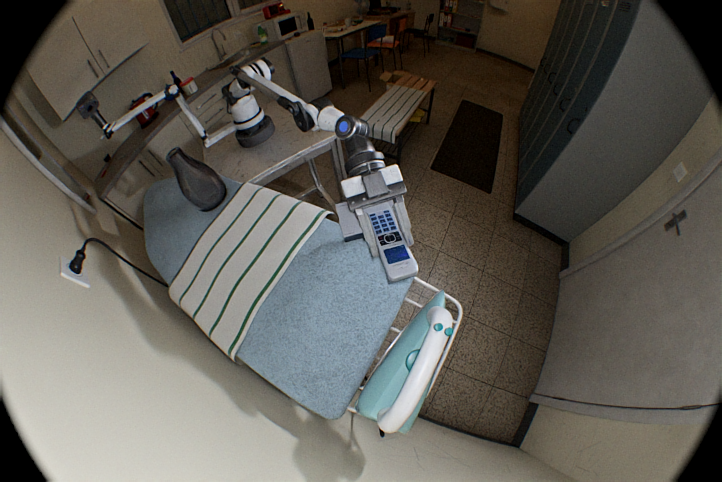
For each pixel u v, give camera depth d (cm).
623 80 29.3
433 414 100.1
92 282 26.0
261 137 69.6
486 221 146.5
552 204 111.6
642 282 47.4
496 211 149.5
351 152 33.4
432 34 332.4
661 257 37.4
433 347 27.0
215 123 133.4
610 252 76.5
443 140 182.2
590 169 75.5
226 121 141.5
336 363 37.9
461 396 102.7
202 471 13.7
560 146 84.2
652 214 44.8
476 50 319.2
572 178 88.1
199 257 48.9
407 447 51.0
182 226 54.0
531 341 110.0
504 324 116.8
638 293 48.5
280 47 139.7
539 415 78.9
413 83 155.2
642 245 51.4
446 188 160.0
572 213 105.3
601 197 81.3
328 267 45.8
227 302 43.7
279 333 40.7
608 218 83.1
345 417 57.7
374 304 42.1
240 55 142.6
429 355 26.6
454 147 177.8
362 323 40.8
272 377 37.1
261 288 44.6
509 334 113.9
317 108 35.3
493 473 41.2
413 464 40.5
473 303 124.2
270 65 39.7
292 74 174.3
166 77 101.7
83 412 6.5
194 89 100.8
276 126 75.5
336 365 37.8
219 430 23.5
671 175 29.9
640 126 36.3
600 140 59.8
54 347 7.6
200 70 125.9
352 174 33.8
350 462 33.2
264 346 39.7
